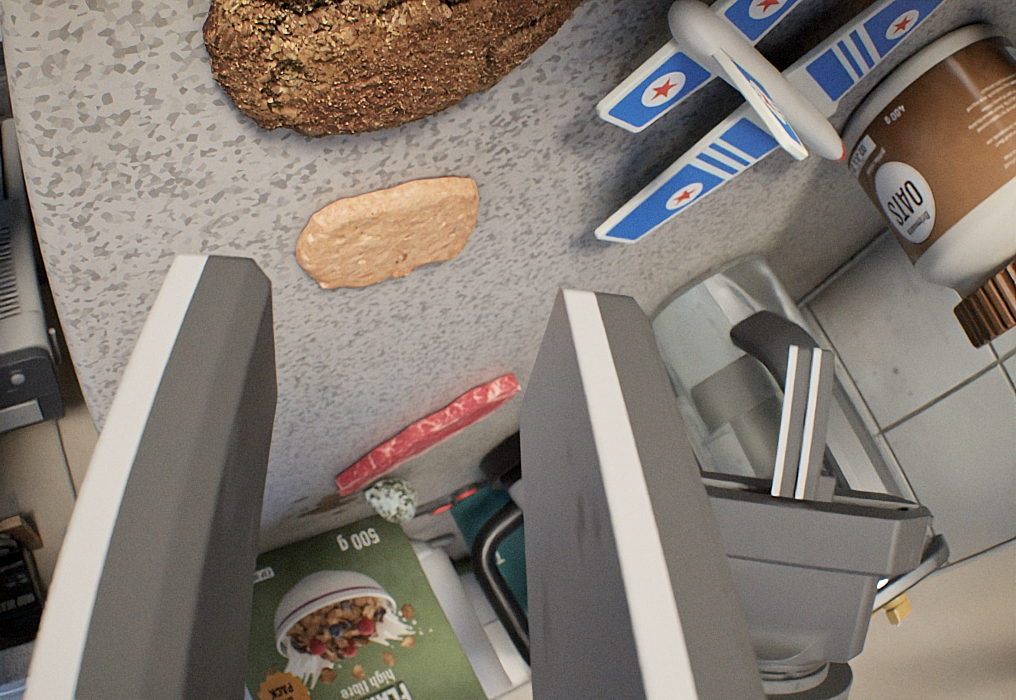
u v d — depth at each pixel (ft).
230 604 0.173
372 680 1.879
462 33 0.484
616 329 0.219
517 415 1.830
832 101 0.852
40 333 2.890
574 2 0.525
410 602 2.052
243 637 0.193
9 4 0.314
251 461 0.203
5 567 3.625
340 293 0.832
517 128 0.700
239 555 0.187
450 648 2.037
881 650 2.364
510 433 1.988
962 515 1.967
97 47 0.378
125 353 0.707
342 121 0.525
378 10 0.430
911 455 2.094
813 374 0.937
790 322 1.299
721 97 0.828
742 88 0.556
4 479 4.142
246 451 0.193
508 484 2.112
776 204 1.294
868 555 0.859
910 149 0.967
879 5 0.676
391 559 2.093
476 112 0.646
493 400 1.450
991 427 1.831
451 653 2.030
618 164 0.868
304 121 0.505
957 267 0.987
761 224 1.361
